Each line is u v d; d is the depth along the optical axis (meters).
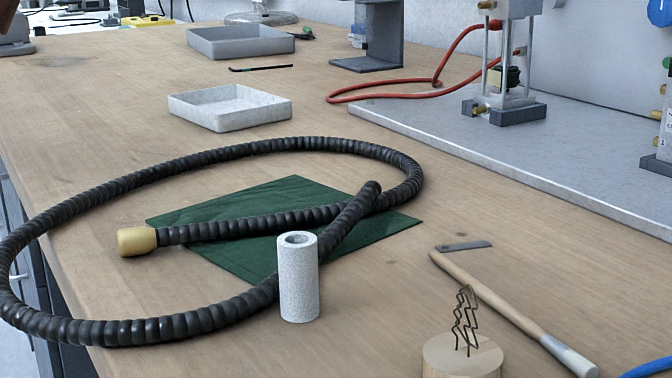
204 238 0.508
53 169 0.685
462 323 0.409
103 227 0.550
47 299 1.241
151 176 0.632
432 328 0.405
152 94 0.979
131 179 0.616
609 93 0.803
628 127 0.737
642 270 0.466
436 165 0.673
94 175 0.666
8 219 1.701
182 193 0.616
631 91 0.777
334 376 0.364
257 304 0.416
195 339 0.399
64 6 3.057
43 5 5.407
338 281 0.460
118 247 0.489
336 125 0.811
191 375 0.367
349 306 0.430
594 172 0.610
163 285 0.460
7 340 2.067
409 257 0.491
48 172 0.676
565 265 0.475
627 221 0.530
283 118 0.834
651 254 0.487
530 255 0.490
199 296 0.445
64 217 0.553
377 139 0.756
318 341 0.395
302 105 0.903
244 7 2.092
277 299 0.440
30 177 0.664
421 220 0.551
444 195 0.599
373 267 0.478
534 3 0.730
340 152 0.716
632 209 0.531
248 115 0.803
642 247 0.498
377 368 0.370
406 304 0.431
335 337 0.398
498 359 0.349
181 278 0.468
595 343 0.387
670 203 0.541
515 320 0.400
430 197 0.596
